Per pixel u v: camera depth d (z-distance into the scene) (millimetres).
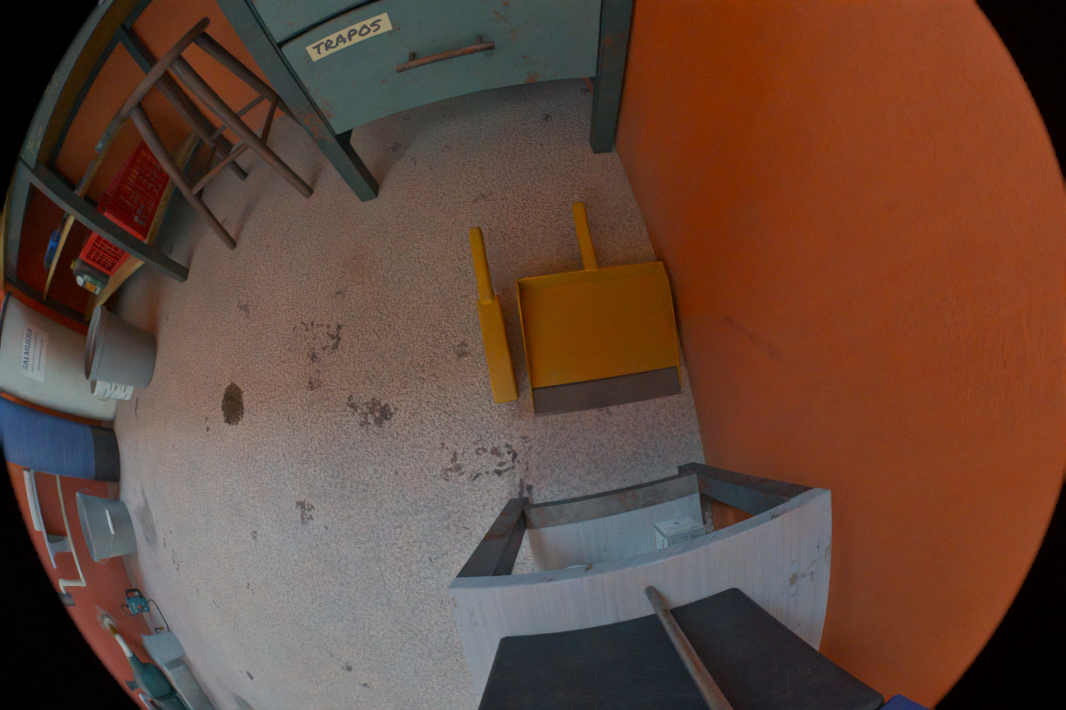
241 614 407
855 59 95
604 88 489
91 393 399
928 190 85
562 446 510
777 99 189
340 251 633
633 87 469
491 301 510
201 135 499
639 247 592
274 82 317
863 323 165
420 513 490
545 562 387
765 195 252
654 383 522
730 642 109
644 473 489
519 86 740
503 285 587
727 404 400
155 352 610
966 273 70
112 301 729
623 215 612
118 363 441
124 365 467
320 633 413
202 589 414
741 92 230
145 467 515
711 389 445
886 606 90
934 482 88
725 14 191
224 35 419
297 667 373
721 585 171
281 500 498
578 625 172
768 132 218
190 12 248
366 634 419
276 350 584
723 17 196
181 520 473
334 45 306
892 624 73
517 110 711
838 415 197
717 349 413
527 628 173
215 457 524
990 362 54
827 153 161
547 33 374
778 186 230
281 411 548
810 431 234
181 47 198
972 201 54
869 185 132
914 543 90
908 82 65
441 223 631
